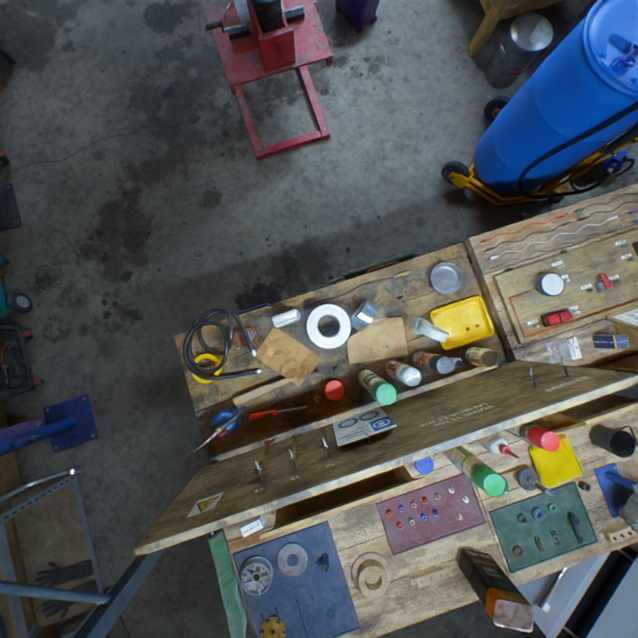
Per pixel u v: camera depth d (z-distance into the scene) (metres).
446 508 0.994
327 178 2.028
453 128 2.063
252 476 0.756
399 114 2.072
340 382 1.026
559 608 1.343
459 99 2.083
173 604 1.775
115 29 2.132
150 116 2.069
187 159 2.040
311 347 1.077
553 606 1.366
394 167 2.035
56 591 0.417
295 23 1.582
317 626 0.960
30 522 1.724
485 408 0.705
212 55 2.113
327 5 2.151
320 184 2.024
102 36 2.127
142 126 2.062
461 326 1.082
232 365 1.070
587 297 1.046
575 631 1.493
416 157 2.042
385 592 0.972
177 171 2.032
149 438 1.865
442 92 2.088
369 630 0.961
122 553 1.802
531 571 0.978
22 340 1.779
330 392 1.011
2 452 1.423
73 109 2.074
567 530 0.988
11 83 2.092
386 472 1.007
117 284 1.958
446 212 2.006
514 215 2.004
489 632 1.762
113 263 1.971
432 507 0.995
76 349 1.917
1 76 2.097
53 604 1.679
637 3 1.142
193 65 2.106
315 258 1.975
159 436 1.867
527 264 1.076
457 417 0.706
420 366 1.007
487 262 1.076
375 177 2.029
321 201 2.012
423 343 1.078
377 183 2.025
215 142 2.052
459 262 1.107
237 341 1.004
